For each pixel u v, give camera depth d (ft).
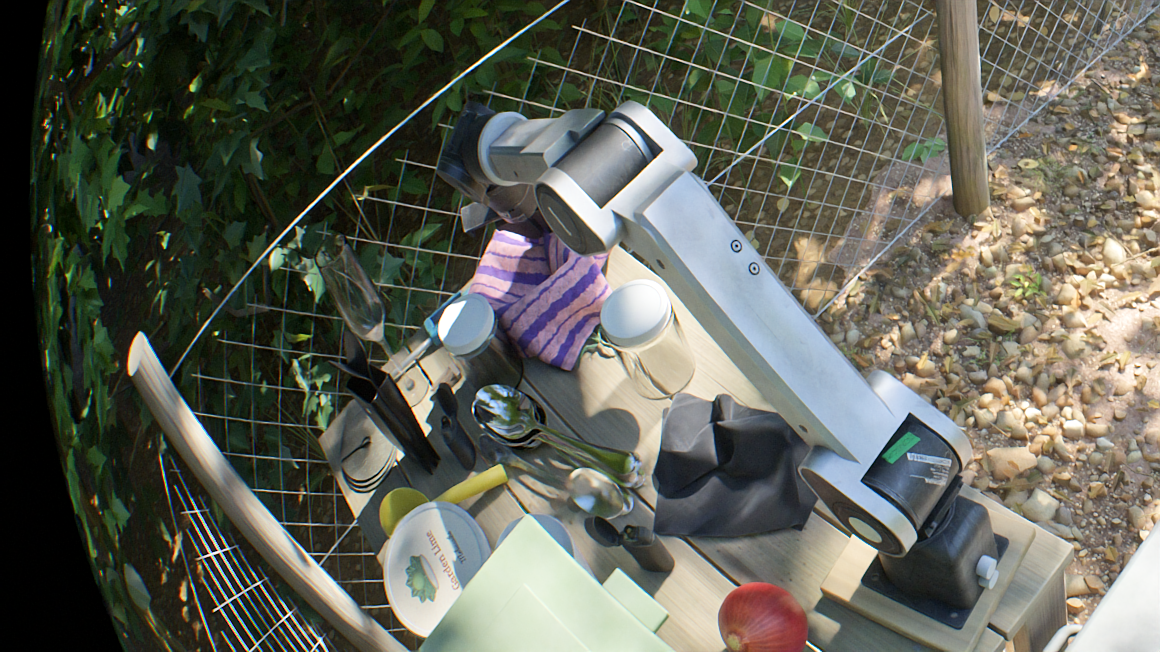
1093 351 6.278
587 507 2.329
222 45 2.709
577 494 2.333
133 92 2.602
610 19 7.566
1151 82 8.565
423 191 5.853
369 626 2.839
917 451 1.985
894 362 6.197
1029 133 7.953
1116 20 8.576
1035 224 7.210
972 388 6.073
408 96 6.743
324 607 2.489
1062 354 6.297
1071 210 7.198
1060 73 8.041
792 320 1.870
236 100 2.349
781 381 1.820
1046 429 5.786
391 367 2.598
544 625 1.425
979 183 7.010
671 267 1.721
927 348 6.301
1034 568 2.348
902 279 6.629
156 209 2.247
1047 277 6.754
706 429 2.482
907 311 6.516
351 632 2.665
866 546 2.313
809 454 1.894
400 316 4.137
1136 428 5.838
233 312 3.246
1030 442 5.782
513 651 1.360
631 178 1.803
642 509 2.364
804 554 2.329
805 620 2.057
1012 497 5.423
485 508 2.263
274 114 4.948
